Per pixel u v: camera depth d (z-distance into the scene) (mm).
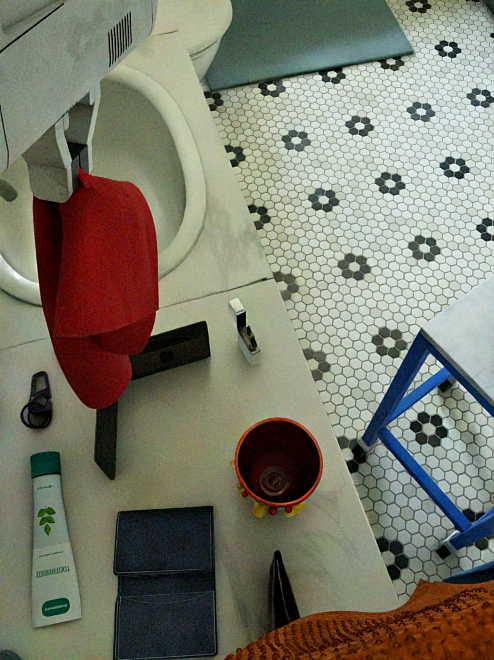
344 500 696
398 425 1613
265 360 775
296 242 1880
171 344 713
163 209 1044
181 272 835
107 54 264
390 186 1980
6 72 184
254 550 671
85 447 723
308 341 1725
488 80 2201
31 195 1059
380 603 647
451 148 2054
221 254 848
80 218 288
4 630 635
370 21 2335
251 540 676
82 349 387
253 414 742
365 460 1572
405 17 2358
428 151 2048
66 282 294
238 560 666
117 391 436
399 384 1167
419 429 1608
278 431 660
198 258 845
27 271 971
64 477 707
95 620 639
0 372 767
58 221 320
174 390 756
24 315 804
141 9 298
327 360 1698
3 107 186
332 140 2070
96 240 295
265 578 658
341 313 1766
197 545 663
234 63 2229
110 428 697
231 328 796
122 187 317
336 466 713
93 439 728
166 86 998
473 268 1837
